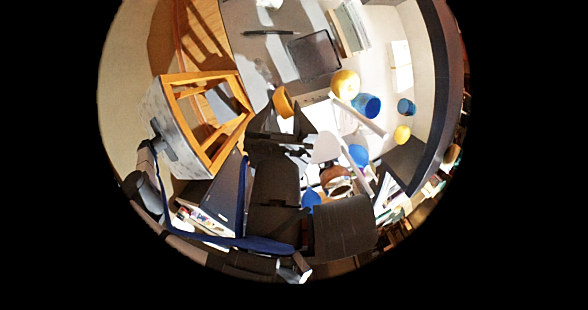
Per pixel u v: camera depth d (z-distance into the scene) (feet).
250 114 3.141
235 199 2.510
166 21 2.584
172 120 0.956
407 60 0.775
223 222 1.556
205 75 1.850
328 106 0.844
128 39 1.024
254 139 0.430
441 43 0.183
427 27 0.237
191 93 2.397
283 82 0.931
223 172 2.704
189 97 3.578
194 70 3.688
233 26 0.840
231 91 3.031
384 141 1.046
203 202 1.548
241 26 0.841
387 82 0.909
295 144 0.407
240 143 4.238
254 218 0.231
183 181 2.037
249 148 0.399
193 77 1.522
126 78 1.125
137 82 1.513
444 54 0.185
